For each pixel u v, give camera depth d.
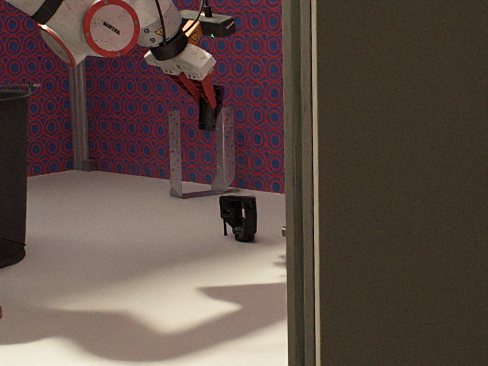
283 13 0.883
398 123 0.956
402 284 0.982
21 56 2.677
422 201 0.994
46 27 1.602
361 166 0.922
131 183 2.595
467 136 1.041
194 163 2.577
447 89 1.009
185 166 2.597
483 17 1.044
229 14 2.446
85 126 2.804
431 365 1.030
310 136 0.881
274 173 2.419
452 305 1.048
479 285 1.082
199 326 1.440
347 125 0.903
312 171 0.885
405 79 0.958
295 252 0.908
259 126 2.430
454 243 1.041
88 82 2.787
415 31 0.963
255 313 1.494
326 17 0.870
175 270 1.743
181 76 1.783
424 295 1.010
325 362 0.909
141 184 2.577
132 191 2.484
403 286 0.984
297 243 0.908
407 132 0.967
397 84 0.950
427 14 0.974
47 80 2.741
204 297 1.580
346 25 0.890
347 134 0.904
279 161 2.405
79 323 1.465
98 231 2.055
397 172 0.961
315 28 0.864
